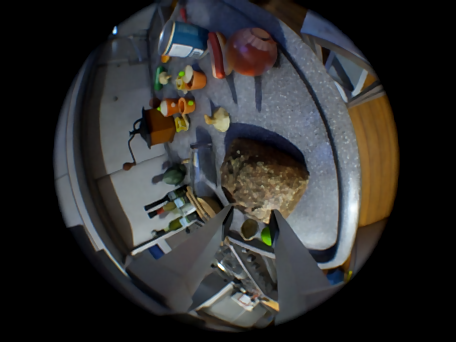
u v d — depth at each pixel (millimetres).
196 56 223
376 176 393
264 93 172
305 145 152
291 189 131
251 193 155
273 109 172
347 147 86
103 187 416
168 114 367
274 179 140
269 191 142
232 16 125
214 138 313
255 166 157
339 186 120
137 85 638
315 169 149
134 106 601
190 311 387
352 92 359
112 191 451
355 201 83
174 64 358
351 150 82
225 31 158
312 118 131
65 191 152
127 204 494
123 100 547
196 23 193
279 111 166
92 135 390
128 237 431
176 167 528
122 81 551
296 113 146
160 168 680
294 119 152
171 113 375
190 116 374
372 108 321
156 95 658
